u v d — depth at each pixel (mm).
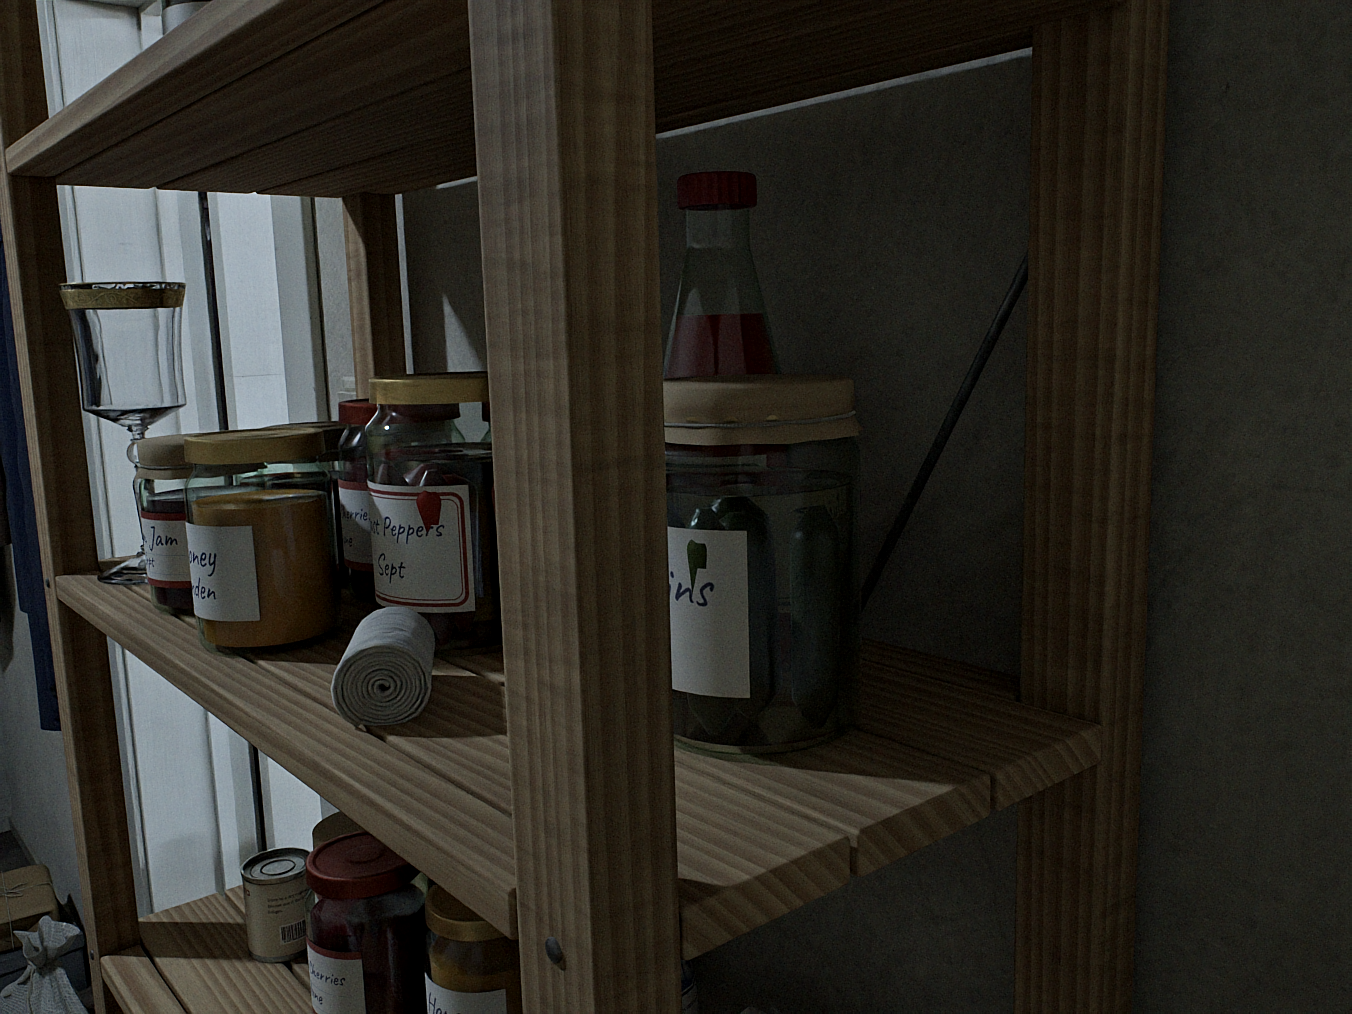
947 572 613
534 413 315
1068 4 443
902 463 628
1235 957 515
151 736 2118
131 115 611
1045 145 481
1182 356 499
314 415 1224
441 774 464
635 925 333
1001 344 570
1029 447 504
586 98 293
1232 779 505
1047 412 495
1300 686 478
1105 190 462
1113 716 494
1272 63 457
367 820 444
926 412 611
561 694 322
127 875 921
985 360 559
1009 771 450
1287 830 489
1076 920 516
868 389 640
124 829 916
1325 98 443
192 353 2092
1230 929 515
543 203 299
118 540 2046
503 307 321
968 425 591
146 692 2104
